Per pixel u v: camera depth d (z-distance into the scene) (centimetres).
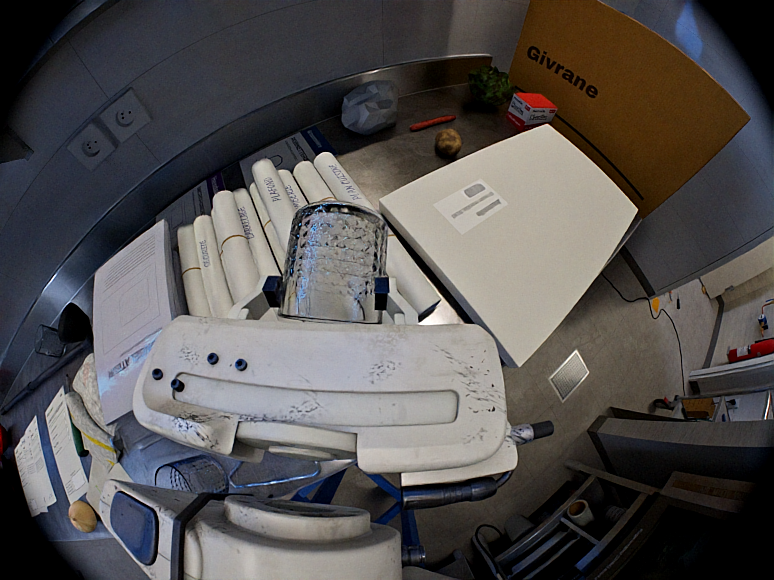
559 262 34.7
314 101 47.8
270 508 6.2
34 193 16.3
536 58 47.1
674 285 104.2
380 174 46.4
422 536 86.4
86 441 22.1
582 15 26.8
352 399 10.2
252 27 26.7
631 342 118.3
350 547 5.0
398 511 82.2
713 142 18.7
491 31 47.6
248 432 7.6
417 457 8.4
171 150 37.4
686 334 116.4
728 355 76.3
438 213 37.7
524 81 56.3
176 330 11.3
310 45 36.2
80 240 32.4
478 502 92.5
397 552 5.8
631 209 39.9
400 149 49.2
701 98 16.1
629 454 71.8
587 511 57.9
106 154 25.7
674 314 123.3
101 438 22.7
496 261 34.7
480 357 11.7
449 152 46.0
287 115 47.3
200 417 7.9
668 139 29.2
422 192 39.2
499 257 34.9
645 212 45.1
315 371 10.8
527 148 44.7
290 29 30.9
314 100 47.6
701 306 124.2
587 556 37.1
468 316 36.2
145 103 25.7
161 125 31.6
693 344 112.6
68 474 19.4
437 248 35.4
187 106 32.4
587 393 109.5
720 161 45.9
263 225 38.6
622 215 39.0
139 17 12.3
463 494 8.1
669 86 21.5
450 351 11.9
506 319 31.6
